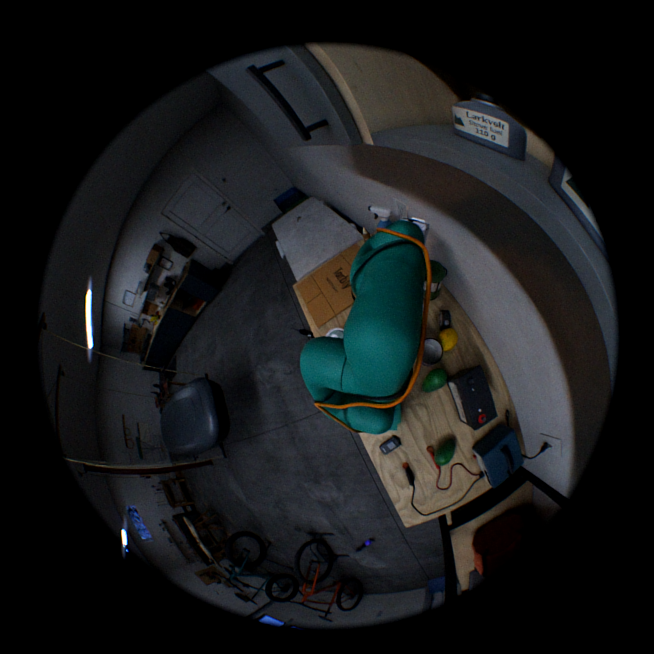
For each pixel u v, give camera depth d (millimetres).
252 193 2120
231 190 1878
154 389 3530
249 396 2010
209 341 2786
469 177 160
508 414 338
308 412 1633
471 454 373
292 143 229
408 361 134
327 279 823
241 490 1685
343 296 760
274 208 2577
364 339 134
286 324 2040
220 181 1632
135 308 2340
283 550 1096
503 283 264
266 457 1679
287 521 1296
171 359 3800
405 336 126
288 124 150
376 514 1020
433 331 570
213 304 3087
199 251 2519
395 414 490
